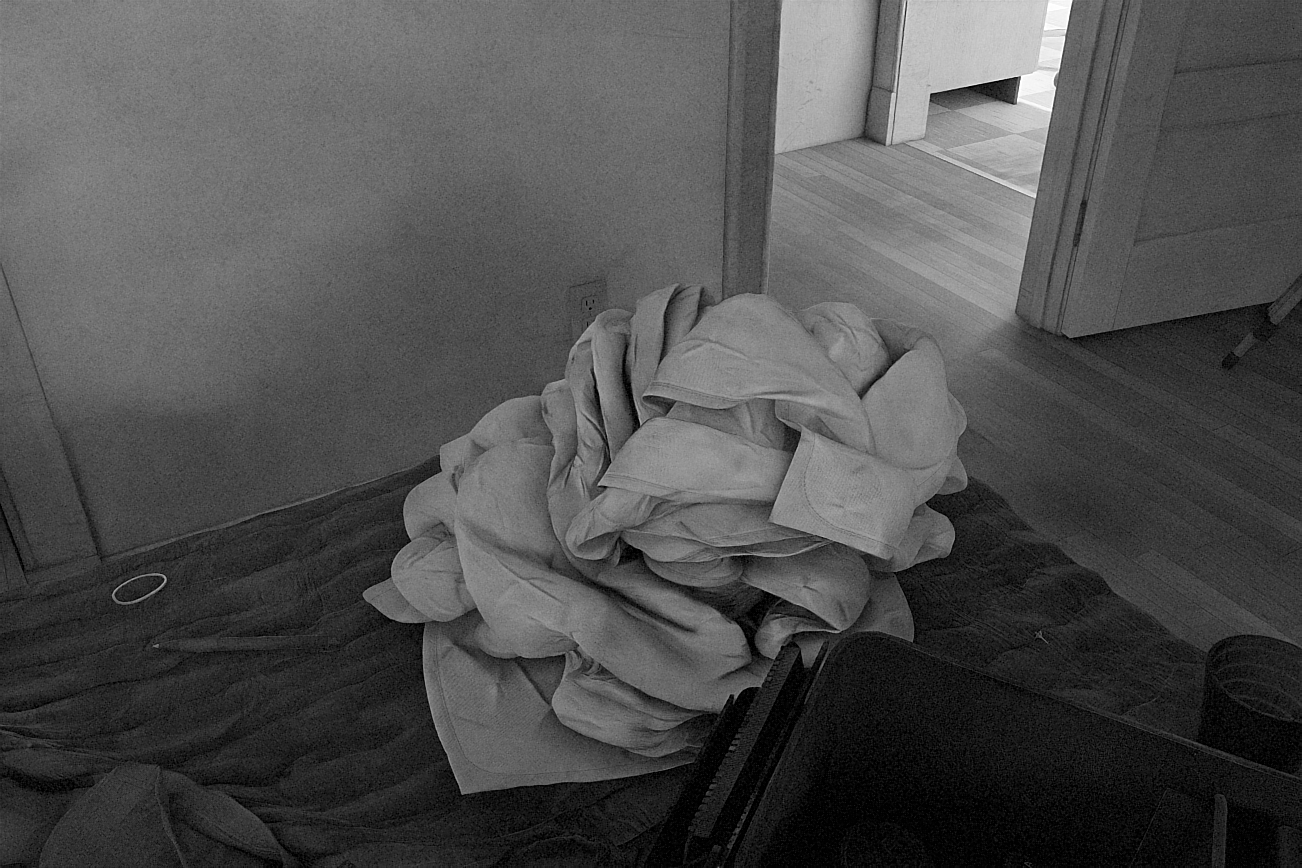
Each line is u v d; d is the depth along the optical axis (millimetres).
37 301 1540
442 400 1925
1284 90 2460
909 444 841
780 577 773
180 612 949
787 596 759
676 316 914
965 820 668
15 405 1574
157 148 1525
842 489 755
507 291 1889
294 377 1774
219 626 933
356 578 969
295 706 858
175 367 1674
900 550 821
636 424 878
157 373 1665
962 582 978
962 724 632
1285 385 2466
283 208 1644
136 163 1521
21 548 1673
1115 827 624
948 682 621
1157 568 1953
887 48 3668
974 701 621
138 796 709
